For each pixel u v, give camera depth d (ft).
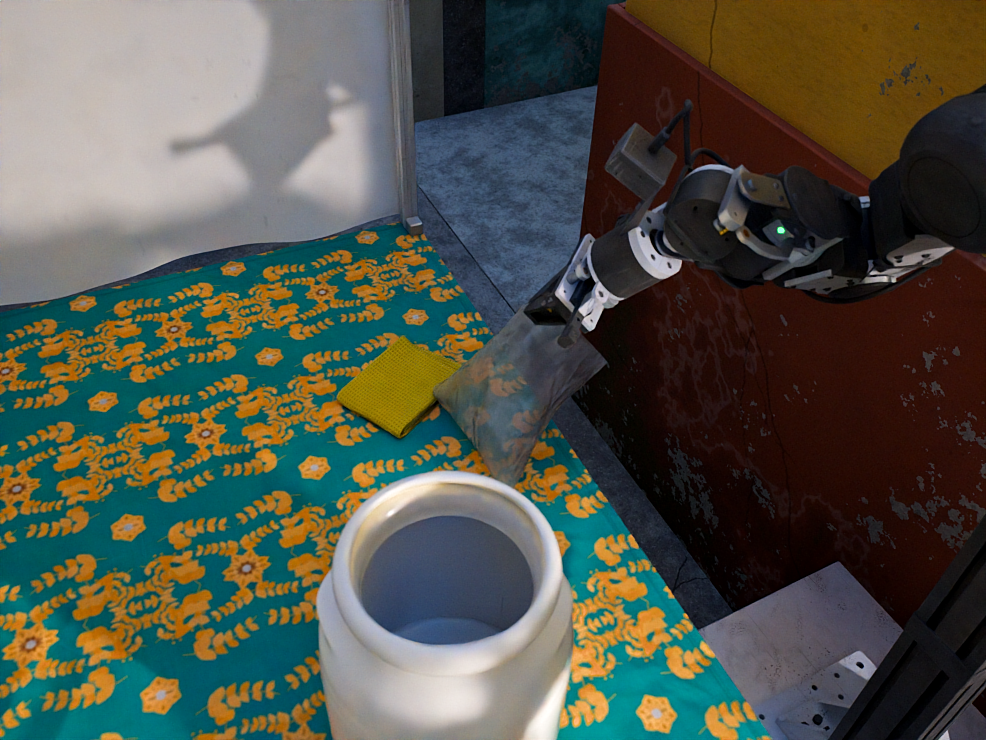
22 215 3.189
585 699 2.326
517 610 2.293
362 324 3.396
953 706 2.502
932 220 1.946
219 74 3.213
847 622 3.636
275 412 3.044
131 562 2.591
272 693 2.314
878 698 2.742
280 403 3.076
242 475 2.838
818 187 2.274
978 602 2.216
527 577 2.157
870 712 2.801
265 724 2.254
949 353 3.344
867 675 3.434
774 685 3.426
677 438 5.403
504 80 9.928
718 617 5.371
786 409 4.340
